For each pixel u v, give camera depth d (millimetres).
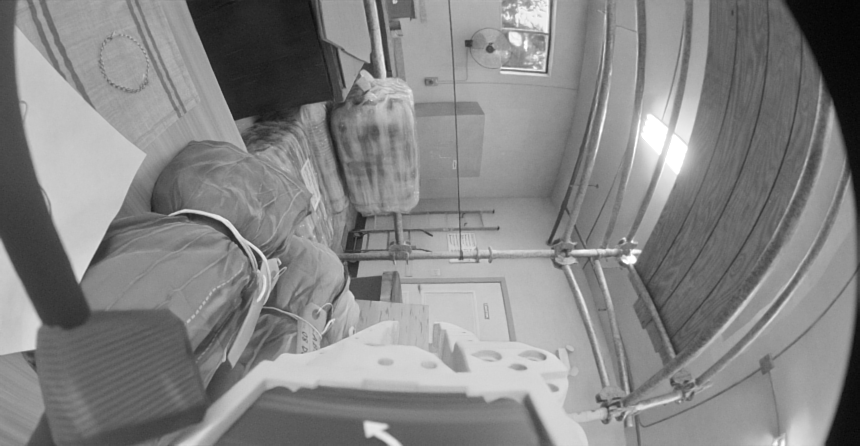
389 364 53
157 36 204
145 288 145
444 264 3728
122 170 200
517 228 3889
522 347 56
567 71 2588
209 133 320
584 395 2291
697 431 941
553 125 3218
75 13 104
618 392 970
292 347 328
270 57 502
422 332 1293
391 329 116
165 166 255
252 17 431
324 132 955
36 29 77
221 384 268
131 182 214
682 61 625
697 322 828
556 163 3659
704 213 779
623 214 2275
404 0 2058
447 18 2476
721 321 398
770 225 345
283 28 452
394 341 125
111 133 182
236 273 187
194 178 234
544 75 2761
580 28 2103
